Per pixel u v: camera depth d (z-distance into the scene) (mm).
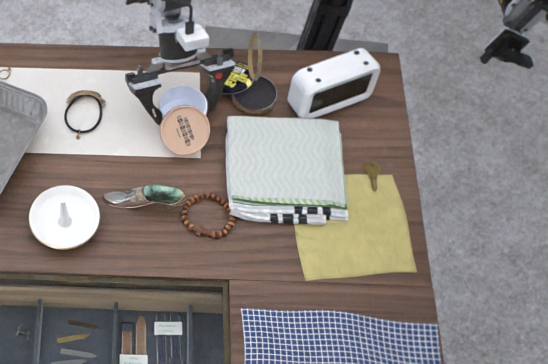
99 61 1240
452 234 2095
